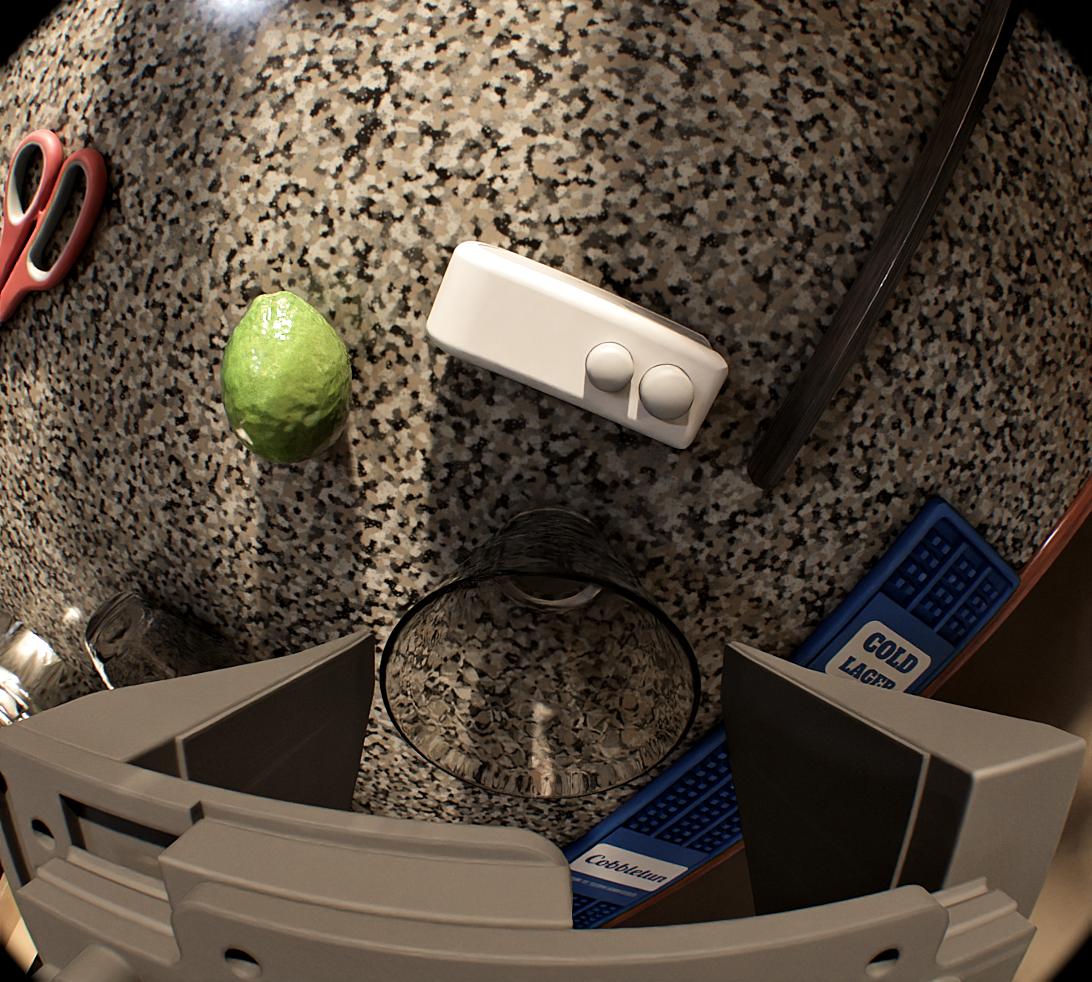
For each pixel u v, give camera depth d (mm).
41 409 242
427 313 219
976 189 178
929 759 54
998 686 1028
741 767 105
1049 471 229
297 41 169
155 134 184
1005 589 252
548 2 163
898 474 237
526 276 181
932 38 150
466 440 241
